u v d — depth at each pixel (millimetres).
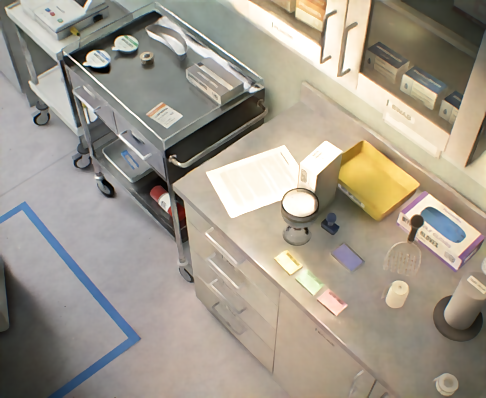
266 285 2051
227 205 2080
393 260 1946
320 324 1834
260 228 2026
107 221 3152
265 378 2657
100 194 3255
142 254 3035
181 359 2711
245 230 2022
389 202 2080
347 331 1807
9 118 3597
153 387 2633
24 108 3645
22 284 2933
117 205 3212
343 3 1434
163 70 2541
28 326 2801
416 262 1944
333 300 1861
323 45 1518
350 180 2137
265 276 1954
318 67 2206
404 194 2100
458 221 1951
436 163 2005
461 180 1956
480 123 1312
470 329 1788
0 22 3144
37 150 3443
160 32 2674
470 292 1651
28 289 2917
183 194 2112
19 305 2865
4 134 3521
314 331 1940
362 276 1917
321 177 1885
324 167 1862
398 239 1997
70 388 2625
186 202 2197
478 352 1758
